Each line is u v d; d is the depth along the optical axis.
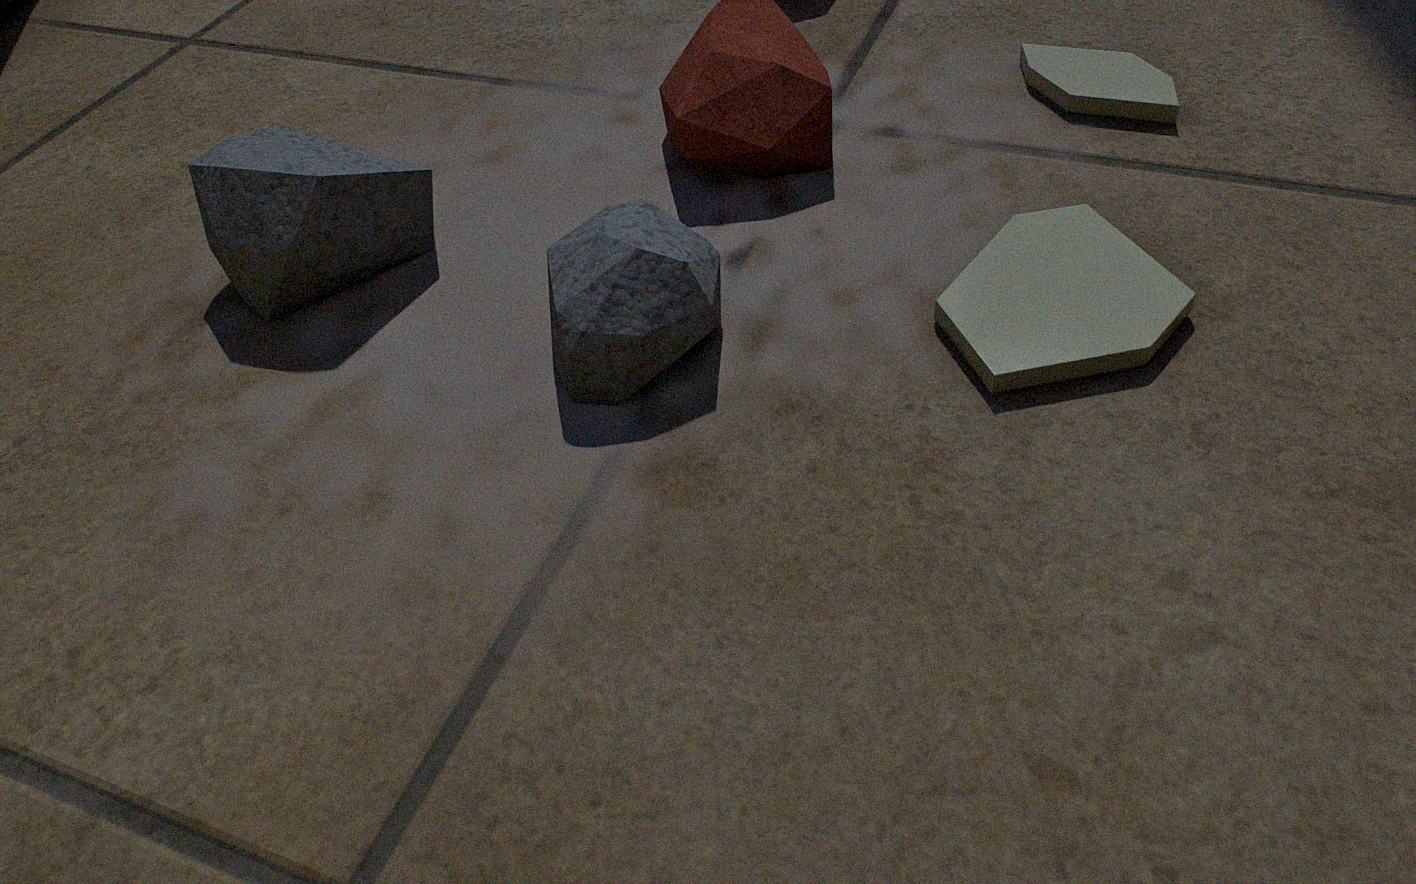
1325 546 0.272
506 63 0.491
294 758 0.254
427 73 0.491
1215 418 0.305
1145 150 0.400
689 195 0.403
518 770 0.247
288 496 0.313
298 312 0.373
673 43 0.491
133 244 0.413
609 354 0.315
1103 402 0.313
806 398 0.324
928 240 0.372
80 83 0.513
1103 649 0.256
